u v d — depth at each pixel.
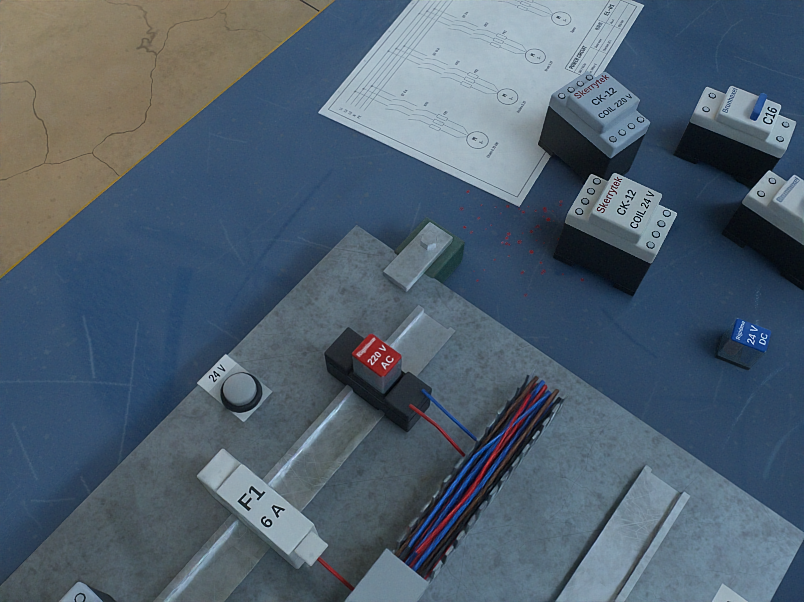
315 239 0.670
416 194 0.693
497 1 0.810
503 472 0.522
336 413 0.563
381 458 0.549
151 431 0.587
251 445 0.552
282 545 0.470
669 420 0.596
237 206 0.685
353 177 0.701
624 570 0.514
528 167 0.708
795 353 0.624
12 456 0.577
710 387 0.610
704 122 0.669
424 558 0.487
